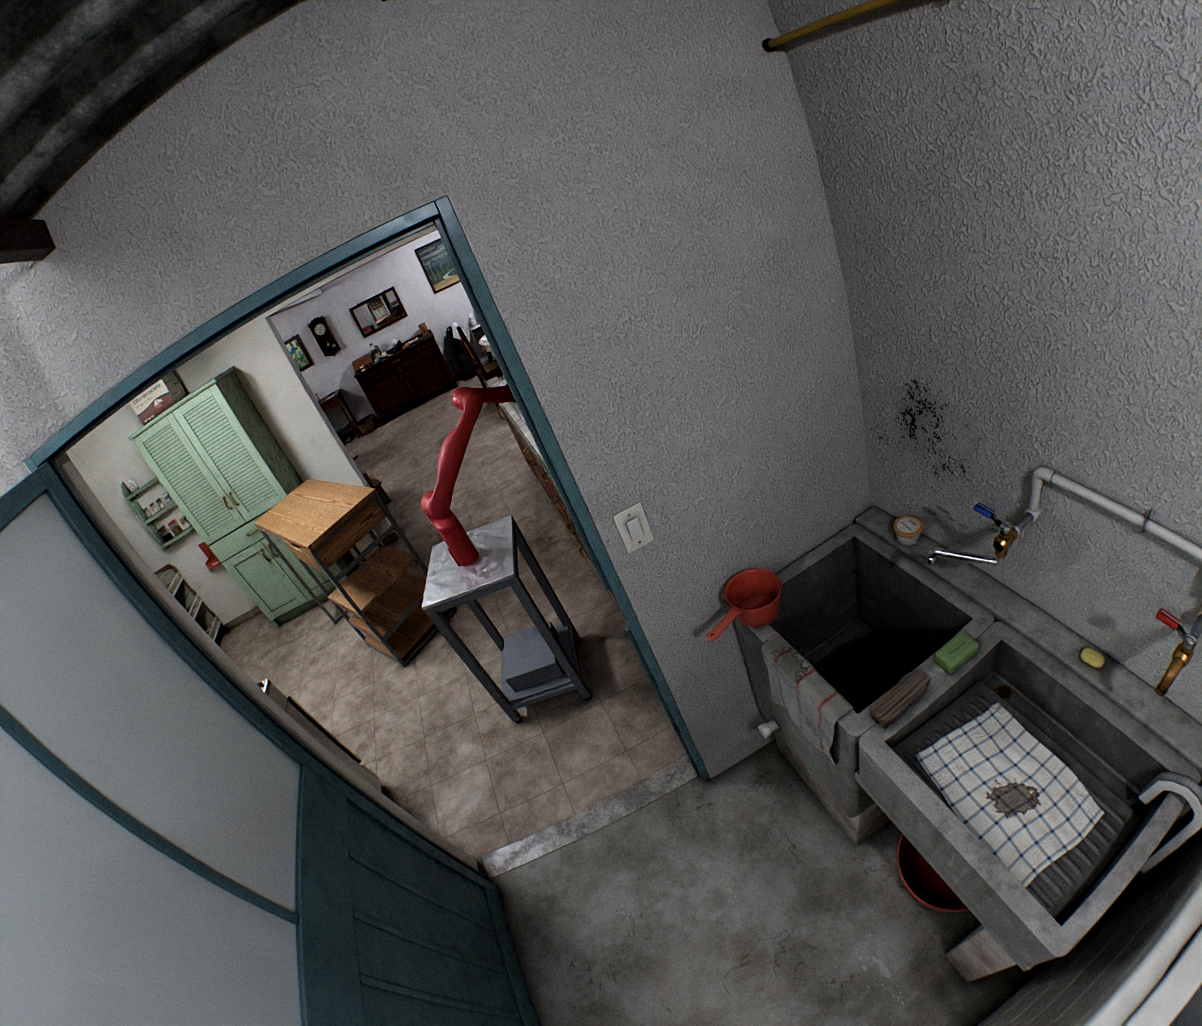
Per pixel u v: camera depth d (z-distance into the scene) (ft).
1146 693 2.200
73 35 0.958
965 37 1.752
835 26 2.417
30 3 0.723
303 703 9.763
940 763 2.846
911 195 2.762
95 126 1.713
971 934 2.887
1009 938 1.845
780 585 4.216
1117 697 2.320
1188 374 1.551
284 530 9.177
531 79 2.566
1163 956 1.018
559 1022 3.898
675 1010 3.742
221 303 2.489
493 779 7.029
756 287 3.580
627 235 3.142
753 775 5.820
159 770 2.231
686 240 3.277
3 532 1.810
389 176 2.555
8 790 1.196
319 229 2.539
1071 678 2.660
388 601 10.359
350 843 3.608
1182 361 1.561
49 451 2.326
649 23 2.599
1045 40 1.382
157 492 11.422
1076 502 2.574
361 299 23.388
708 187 3.174
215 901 1.984
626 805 6.064
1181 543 1.798
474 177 2.712
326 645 11.251
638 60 2.690
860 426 4.465
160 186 2.094
